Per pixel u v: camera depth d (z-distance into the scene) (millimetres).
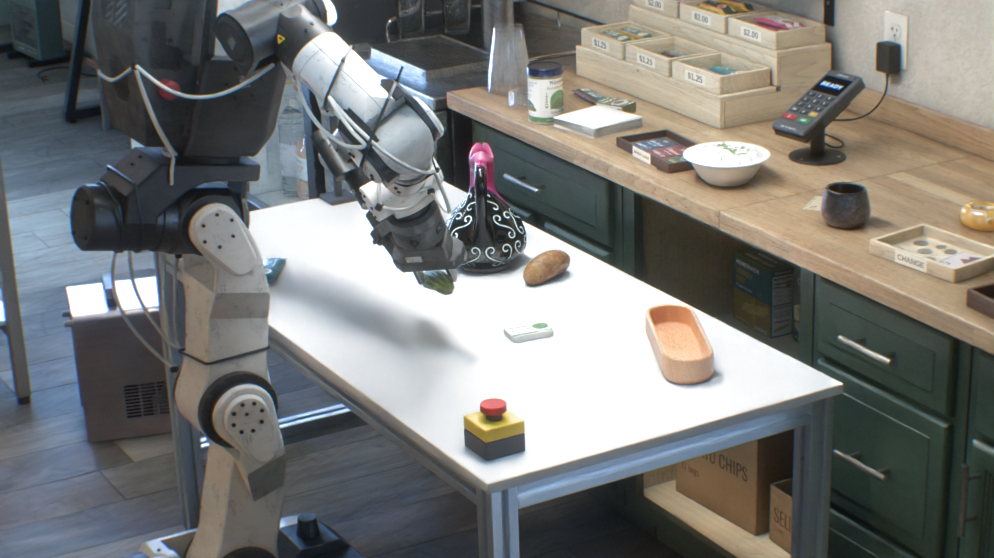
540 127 4100
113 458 4730
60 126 7481
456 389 3304
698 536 3992
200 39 3131
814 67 4122
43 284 5868
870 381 3385
